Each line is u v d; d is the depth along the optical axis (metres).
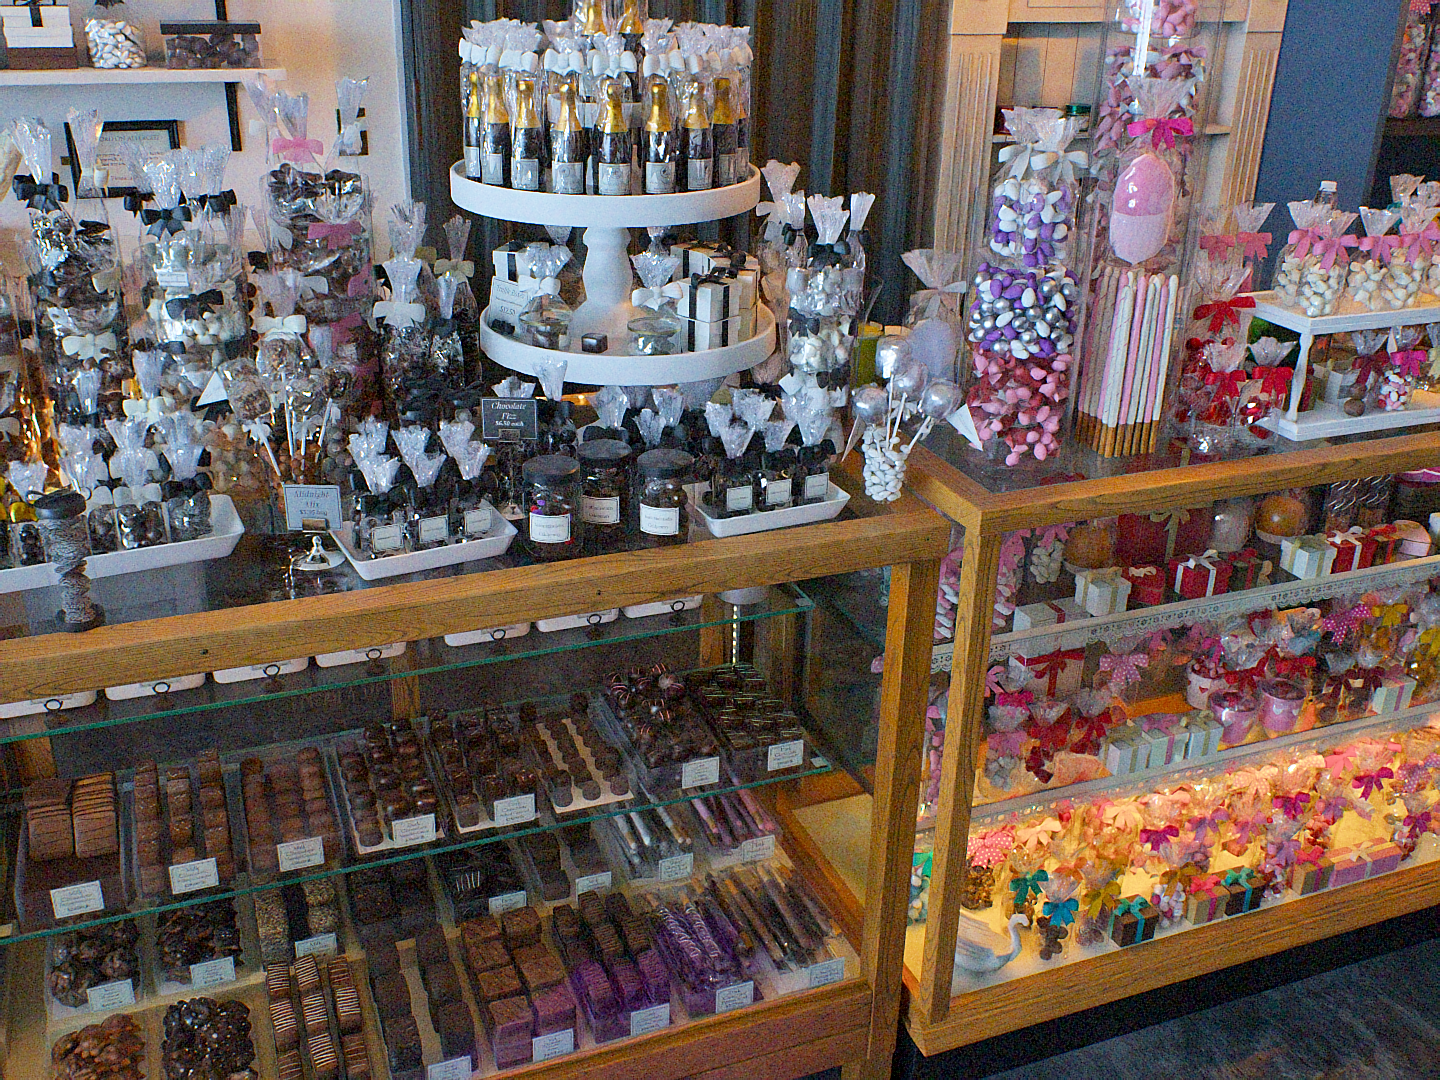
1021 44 3.975
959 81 3.857
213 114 3.279
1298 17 3.057
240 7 3.214
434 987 1.974
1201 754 2.305
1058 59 4.037
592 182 1.835
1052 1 3.873
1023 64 4.001
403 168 3.471
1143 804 2.503
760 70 3.641
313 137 3.380
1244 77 4.209
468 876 2.179
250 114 3.308
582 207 1.684
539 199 1.690
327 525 1.626
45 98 3.139
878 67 3.733
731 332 1.856
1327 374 2.102
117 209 3.280
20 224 3.216
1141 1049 2.323
